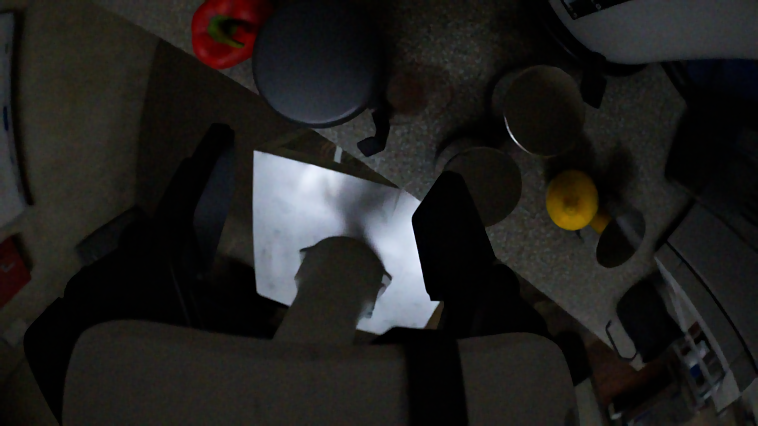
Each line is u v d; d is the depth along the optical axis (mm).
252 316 2021
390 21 206
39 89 455
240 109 1210
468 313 79
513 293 70
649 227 230
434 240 96
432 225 99
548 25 159
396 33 210
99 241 1299
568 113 154
